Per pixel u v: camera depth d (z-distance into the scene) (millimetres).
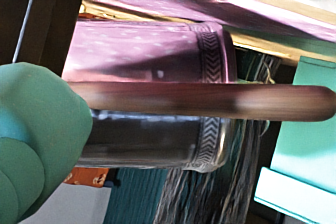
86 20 466
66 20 275
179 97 366
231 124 431
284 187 612
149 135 430
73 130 150
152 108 372
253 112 362
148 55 430
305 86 369
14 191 129
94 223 2801
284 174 620
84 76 421
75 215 2764
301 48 537
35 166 136
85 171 2522
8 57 261
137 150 437
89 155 439
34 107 142
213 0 352
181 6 437
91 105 385
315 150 600
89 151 435
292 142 619
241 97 361
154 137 431
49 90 148
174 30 450
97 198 2791
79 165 467
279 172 624
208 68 431
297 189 601
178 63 430
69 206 2748
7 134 137
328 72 603
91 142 430
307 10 295
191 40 441
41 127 141
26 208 135
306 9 293
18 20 261
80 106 155
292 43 509
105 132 427
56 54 275
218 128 433
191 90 366
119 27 460
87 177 2528
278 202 614
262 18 378
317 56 583
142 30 445
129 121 426
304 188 596
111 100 377
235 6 353
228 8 372
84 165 467
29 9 262
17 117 138
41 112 143
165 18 609
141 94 371
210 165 467
